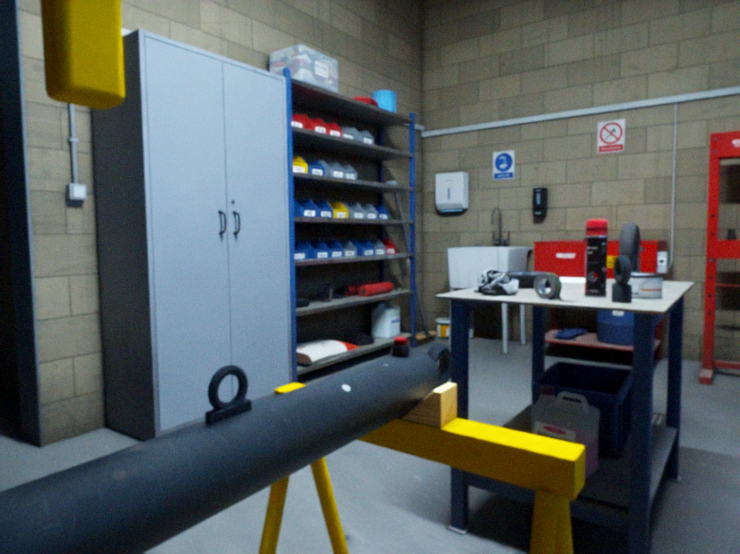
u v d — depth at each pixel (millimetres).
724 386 3267
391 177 4748
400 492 1965
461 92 4900
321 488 1131
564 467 729
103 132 2516
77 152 2523
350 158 4251
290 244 3214
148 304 2377
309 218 3348
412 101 5002
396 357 884
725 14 3682
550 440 789
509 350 4343
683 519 1759
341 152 4068
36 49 2365
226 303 2718
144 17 2779
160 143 2386
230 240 2727
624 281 1419
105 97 550
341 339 4230
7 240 3030
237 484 555
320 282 3998
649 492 1385
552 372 2082
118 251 2503
